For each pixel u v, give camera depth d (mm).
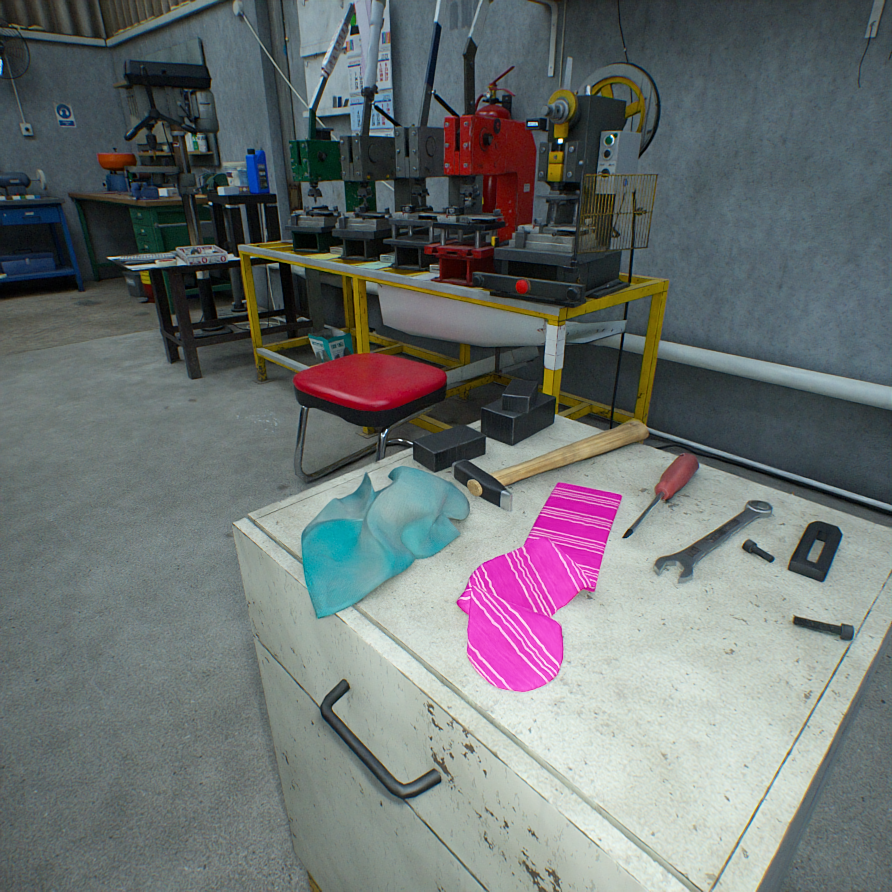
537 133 2654
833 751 516
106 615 1635
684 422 2564
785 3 1872
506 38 2621
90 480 2332
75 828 1111
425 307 2222
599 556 597
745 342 2277
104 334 4322
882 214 1857
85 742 1276
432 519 603
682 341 2459
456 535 629
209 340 3404
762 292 2179
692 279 2350
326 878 843
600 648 487
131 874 1039
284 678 697
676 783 381
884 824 1114
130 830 1108
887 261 1884
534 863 408
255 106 4057
